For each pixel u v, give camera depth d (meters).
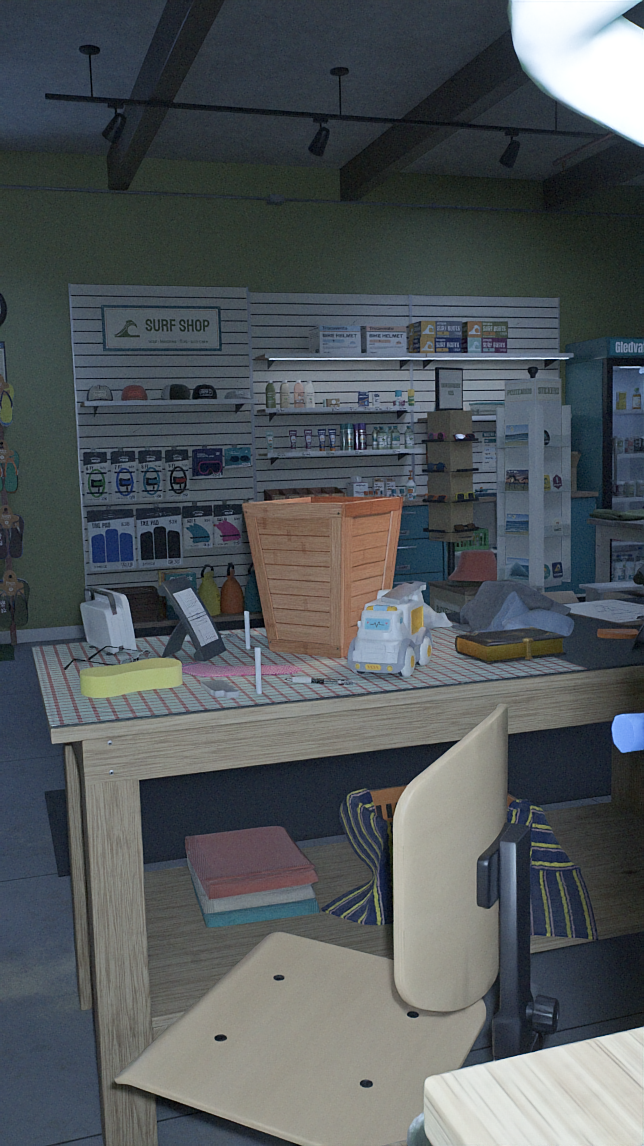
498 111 5.948
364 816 2.246
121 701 1.730
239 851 2.220
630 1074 0.270
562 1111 0.256
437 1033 1.303
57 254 6.566
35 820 3.433
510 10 0.170
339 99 5.243
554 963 2.389
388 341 7.035
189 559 7.021
